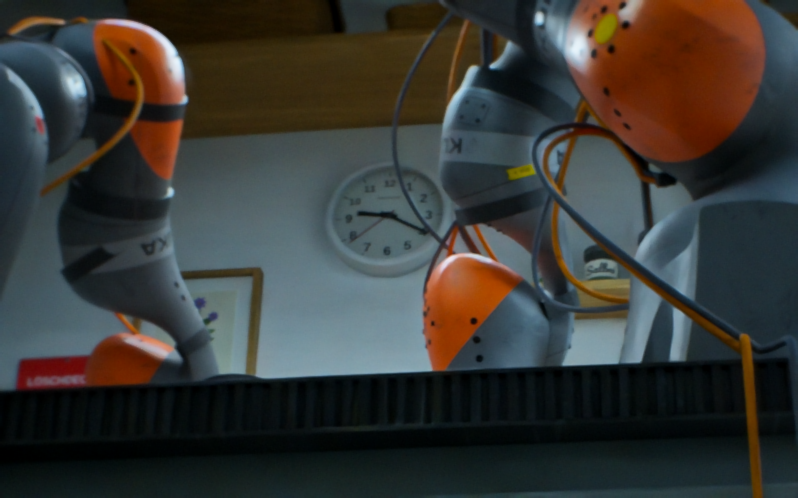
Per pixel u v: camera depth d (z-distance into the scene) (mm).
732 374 1048
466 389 1062
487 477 1075
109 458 1089
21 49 1561
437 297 1702
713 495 1071
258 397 1069
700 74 1256
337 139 3087
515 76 1649
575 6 1430
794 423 1042
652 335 1191
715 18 1261
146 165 1787
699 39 1251
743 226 1143
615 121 1320
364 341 2891
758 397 1039
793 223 1144
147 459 1102
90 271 1816
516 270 2929
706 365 1052
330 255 2975
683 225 1222
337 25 3121
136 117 1604
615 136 1404
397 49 2869
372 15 3214
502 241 2958
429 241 2917
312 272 2962
